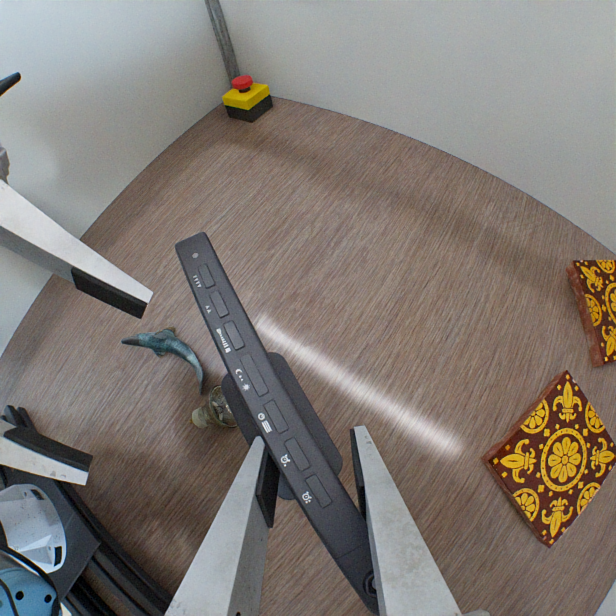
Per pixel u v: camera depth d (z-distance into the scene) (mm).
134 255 439
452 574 230
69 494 291
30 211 81
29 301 431
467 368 319
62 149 359
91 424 343
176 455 319
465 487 269
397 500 77
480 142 387
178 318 386
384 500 79
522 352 315
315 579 250
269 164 475
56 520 244
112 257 445
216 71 514
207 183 476
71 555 231
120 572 231
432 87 360
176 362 364
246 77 477
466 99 342
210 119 557
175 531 283
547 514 217
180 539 279
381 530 68
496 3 196
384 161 450
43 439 79
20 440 66
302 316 367
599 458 225
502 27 218
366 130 485
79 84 316
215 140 523
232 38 460
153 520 289
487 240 377
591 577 178
